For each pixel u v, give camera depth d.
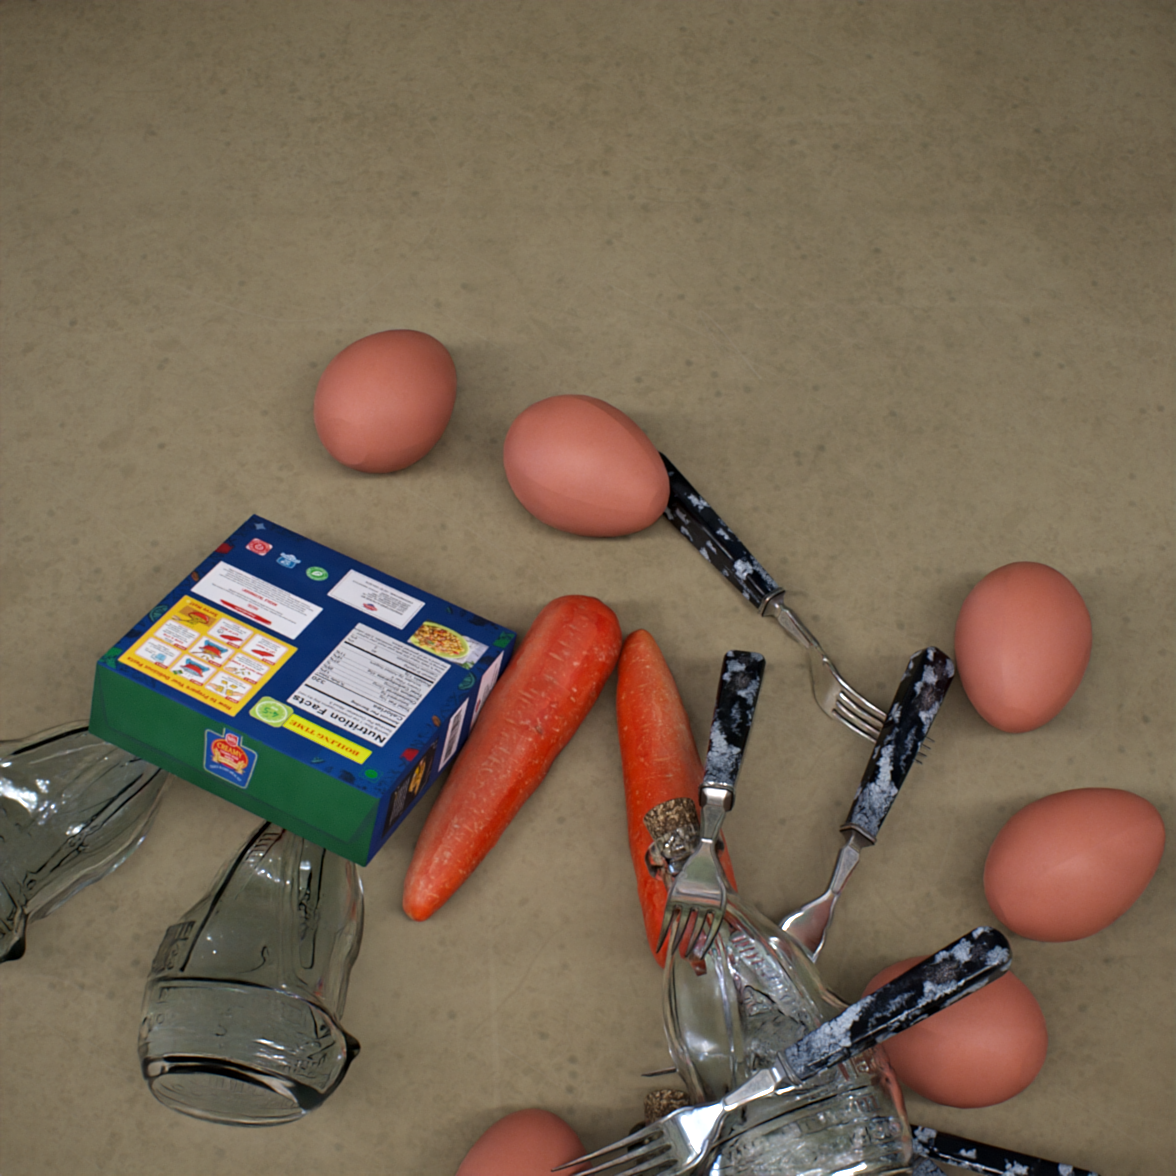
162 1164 0.979
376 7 1.289
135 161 1.234
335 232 1.214
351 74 1.265
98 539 1.123
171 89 1.258
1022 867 0.999
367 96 1.258
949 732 1.086
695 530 1.118
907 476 1.151
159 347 1.177
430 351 1.120
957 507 1.144
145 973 1.020
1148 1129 0.996
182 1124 0.988
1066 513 1.144
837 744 1.081
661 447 1.156
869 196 1.234
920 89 1.271
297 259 1.205
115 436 1.151
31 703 1.081
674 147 1.246
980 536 1.136
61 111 1.250
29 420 1.155
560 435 1.087
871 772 1.040
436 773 1.033
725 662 1.055
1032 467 1.156
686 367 1.179
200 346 1.178
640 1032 1.013
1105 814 1.001
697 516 1.116
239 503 1.135
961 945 0.905
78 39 1.274
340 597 1.059
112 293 1.192
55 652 1.094
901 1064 0.971
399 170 1.234
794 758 1.078
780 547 1.130
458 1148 0.987
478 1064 1.005
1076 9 1.303
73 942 1.026
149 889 1.039
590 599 1.072
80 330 1.181
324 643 1.032
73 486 1.137
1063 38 1.292
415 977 1.023
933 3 1.302
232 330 1.183
